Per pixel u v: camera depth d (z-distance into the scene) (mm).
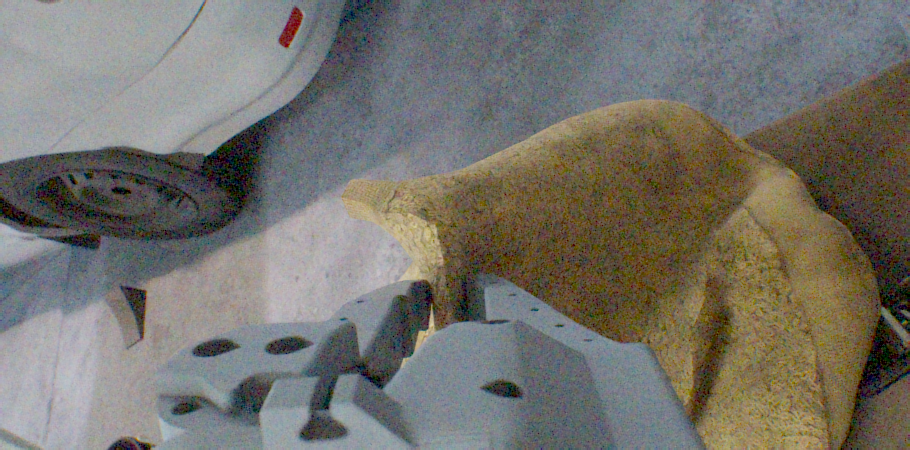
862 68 1150
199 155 1903
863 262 196
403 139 1850
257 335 105
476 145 1671
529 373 91
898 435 204
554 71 1576
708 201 237
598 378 101
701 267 212
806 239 200
